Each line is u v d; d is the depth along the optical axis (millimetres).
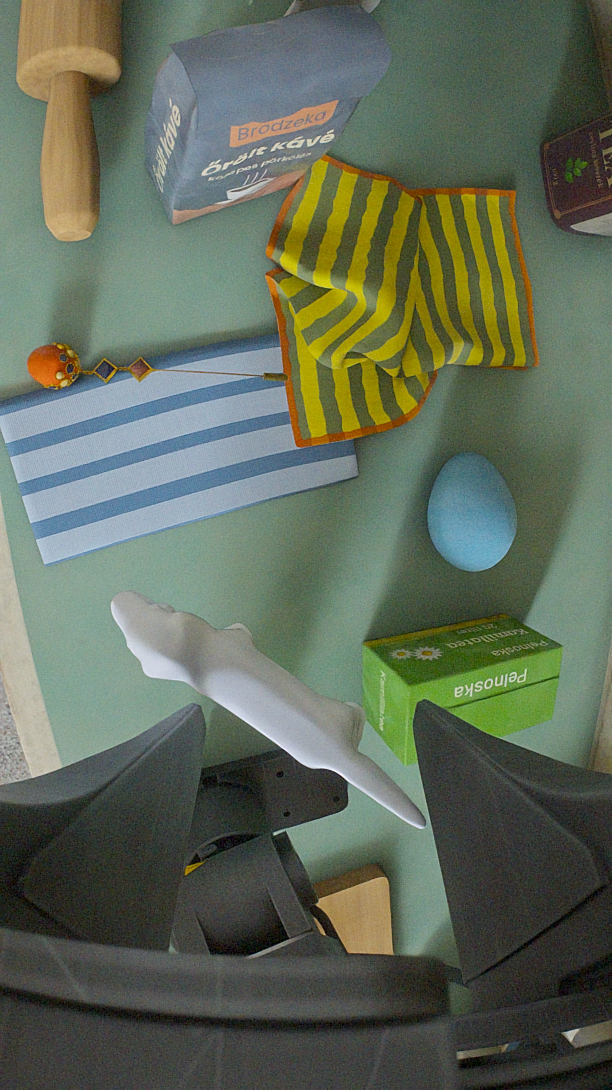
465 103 312
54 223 231
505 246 347
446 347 331
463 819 99
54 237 262
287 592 359
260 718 134
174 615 127
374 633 387
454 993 571
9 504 291
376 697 370
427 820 455
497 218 340
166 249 284
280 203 296
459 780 102
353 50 158
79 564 312
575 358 389
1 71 221
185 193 235
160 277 287
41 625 312
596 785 65
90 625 322
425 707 131
